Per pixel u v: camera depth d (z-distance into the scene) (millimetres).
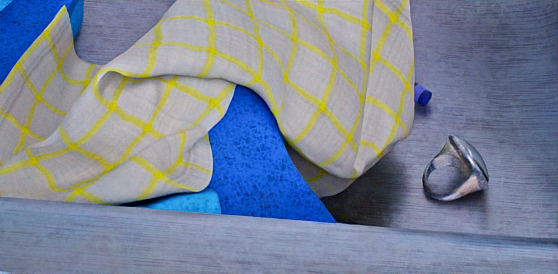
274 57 522
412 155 618
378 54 592
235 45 505
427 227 583
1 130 579
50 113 606
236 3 537
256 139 526
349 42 574
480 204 597
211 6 523
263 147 527
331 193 584
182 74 491
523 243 345
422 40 683
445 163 604
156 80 500
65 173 500
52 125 602
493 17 691
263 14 546
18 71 588
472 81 662
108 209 339
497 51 678
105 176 477
